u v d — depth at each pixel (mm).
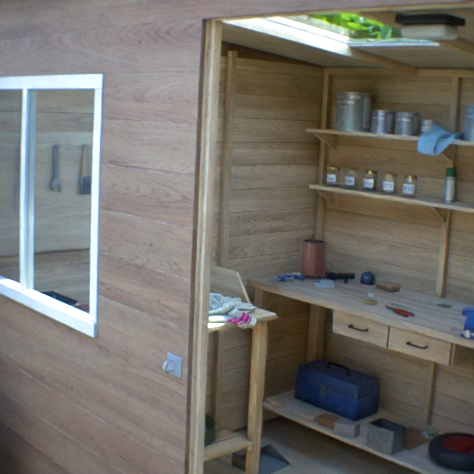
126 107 1984
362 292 3885
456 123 3733
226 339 4117
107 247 2092
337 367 4195
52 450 2430
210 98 1785
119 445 2127
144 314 1987
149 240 1948
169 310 1907
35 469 2537
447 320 3409
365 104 3957
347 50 3500
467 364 3803
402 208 4038
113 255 2073
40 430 2479
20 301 2479
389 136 3753
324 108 4334
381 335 3503
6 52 2477
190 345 1869
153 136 1907
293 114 4205
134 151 1970
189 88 1794
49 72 2269
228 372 4162
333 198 4380
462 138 3565
